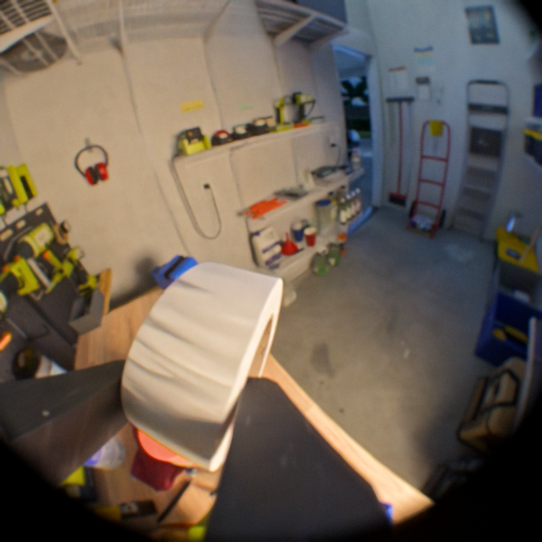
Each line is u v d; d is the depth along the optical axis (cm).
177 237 106.5
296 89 121.7
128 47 63.2
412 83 153.3
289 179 140.4
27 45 26.2
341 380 87.2
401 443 42.7
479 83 92.7
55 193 64.6
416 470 26.6
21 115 45.1
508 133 87.0
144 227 94.6
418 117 166.8
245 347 5.7
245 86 102.2
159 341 5.9
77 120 62.3
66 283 56.7
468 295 97.7
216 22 64.8
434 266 137.1
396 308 118.3
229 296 7.7
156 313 6.7
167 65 76.6
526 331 44.1
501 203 113.1
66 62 49.7
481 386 38.8
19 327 24.4
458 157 144.2
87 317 49.0
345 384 84.2
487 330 59.2
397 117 188.9
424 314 104.2
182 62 79.8
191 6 69.2
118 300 94.3
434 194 184.8
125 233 89.5
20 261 29.2
